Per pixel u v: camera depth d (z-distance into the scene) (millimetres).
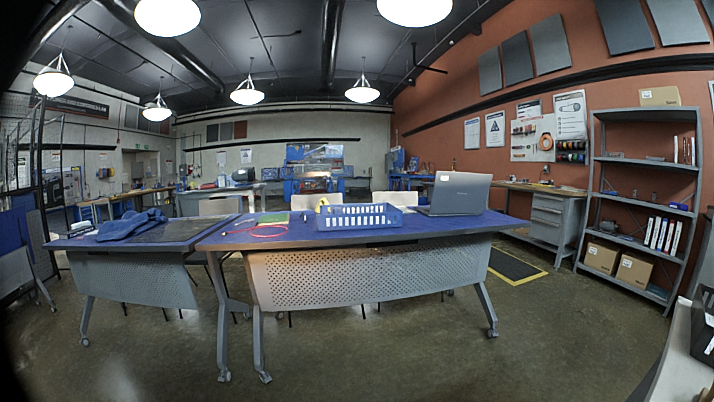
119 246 453
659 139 913
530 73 2354
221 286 893
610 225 1458
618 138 1395
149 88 3475
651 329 689
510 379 794
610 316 1013
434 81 5233
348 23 3361
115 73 1901
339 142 8667
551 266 2033
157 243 542
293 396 732
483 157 3828
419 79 6091
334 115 8347
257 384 750
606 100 1416
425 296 1655
